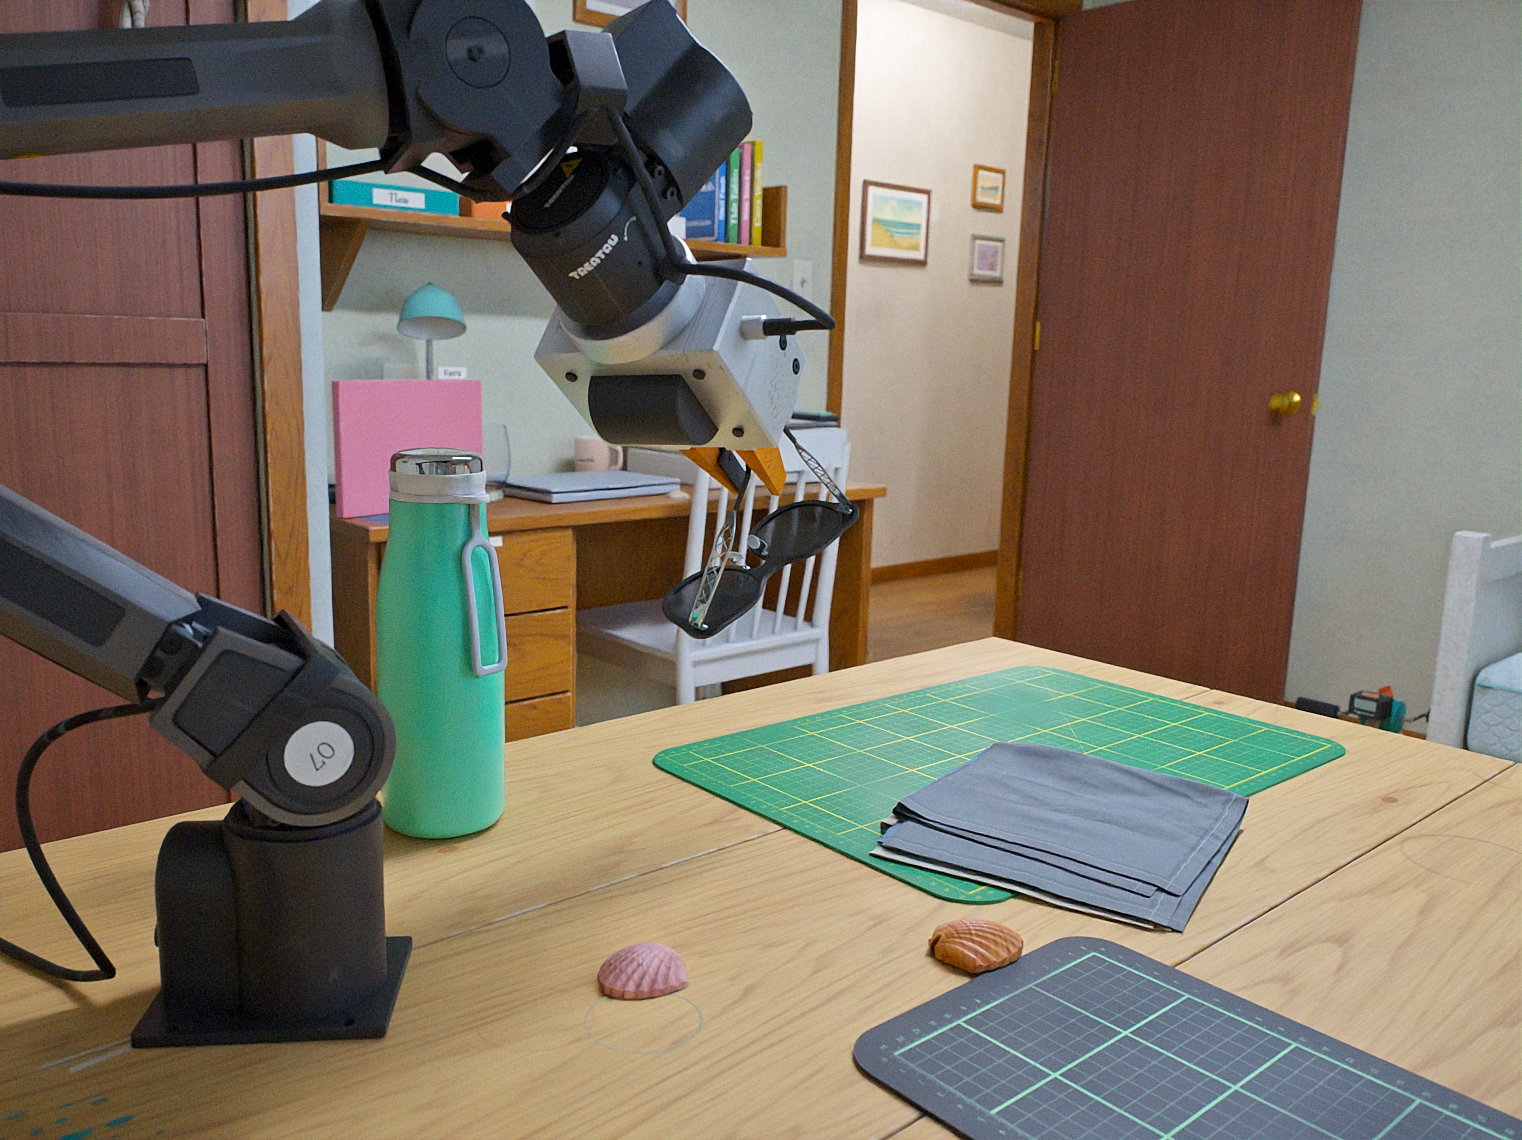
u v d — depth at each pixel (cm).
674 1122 46.2
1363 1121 47.1
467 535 69.1
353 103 46.8
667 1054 50.6
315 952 51.0
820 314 53.6
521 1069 49.3
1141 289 358.9
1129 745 91.6
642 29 51.8
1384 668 335.7
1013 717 97.7
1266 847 73.9
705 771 83.4
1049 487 390.7
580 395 61.8
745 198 280.0
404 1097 47.3
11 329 151.8
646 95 52.4
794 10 303.2
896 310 536.4
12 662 158.3
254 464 174.0
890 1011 54.4
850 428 528.9
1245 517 341.2
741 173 279.0
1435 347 318.0
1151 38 348.8
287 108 45.8
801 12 304.8
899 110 518.2
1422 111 314.5
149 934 59.3
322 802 49.1
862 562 279.8
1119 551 373.3
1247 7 326.8
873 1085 48.9
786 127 307.4
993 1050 51.2
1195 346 347.7
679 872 68.0
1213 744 92.4
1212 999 55.7
